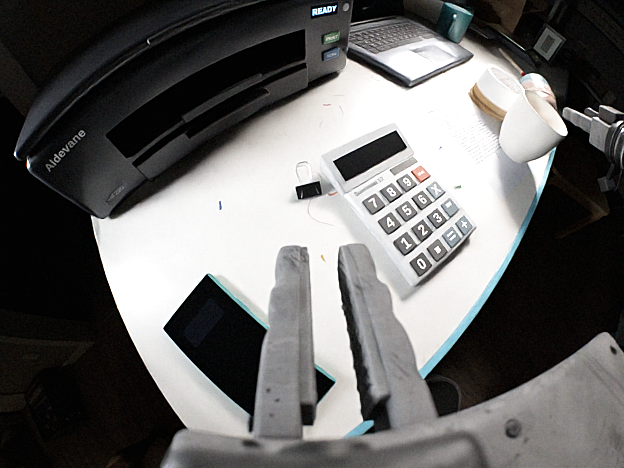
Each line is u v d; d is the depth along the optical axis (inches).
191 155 10.23
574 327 37.15
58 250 44.29
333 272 8.36
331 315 7.85
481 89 11.16
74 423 24.26
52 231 44.47
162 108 8.35
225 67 9.27
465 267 8.39
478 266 8.39
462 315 7.74
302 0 6.81
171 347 7.29
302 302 2.90
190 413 6.44
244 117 10.32
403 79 11.94
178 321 7.29
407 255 8.04
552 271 43.22
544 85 9.73
